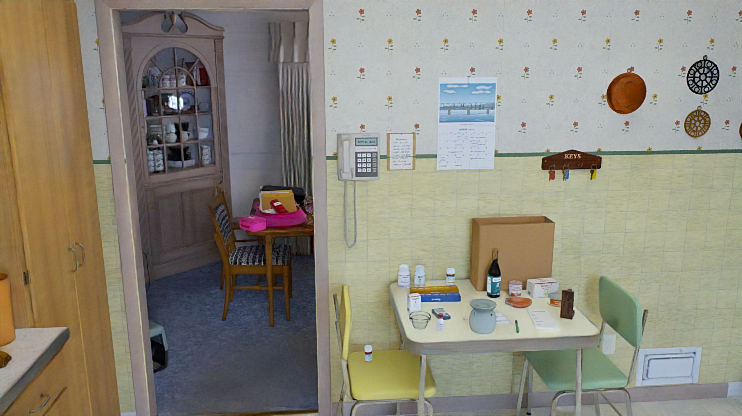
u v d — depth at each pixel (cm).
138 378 308.8
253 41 552.6
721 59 297.9
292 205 429.8
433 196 301.3
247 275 541.9
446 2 280.9
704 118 302.8
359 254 304.9
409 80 287.6
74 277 252.2
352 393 262.5
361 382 267.8
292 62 540.1
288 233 406.3
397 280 309.8
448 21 282.9
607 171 305.9
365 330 314.5
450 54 286.5
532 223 302.6
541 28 287.2
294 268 559.9
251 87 561.6
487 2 282.5
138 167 503.1
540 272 294.1
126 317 300.9
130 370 308.7
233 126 568.3
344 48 281.8
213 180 562.9
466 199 303.1
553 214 308.7
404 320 261.3
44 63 228.2
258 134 571.9
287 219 411.1
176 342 411.9
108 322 290.6
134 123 494.8
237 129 569.2
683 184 311.0
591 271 317.7
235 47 552.5
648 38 292.6
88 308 266.0
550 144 300.4
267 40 553.4
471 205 304.0
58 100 239.9
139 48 489.8
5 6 200.1
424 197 301.0
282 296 492.7
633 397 335.9
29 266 214.2
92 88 276.5
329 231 300.9
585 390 269.0
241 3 272.5
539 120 297.2
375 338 316.0
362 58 283.5
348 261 305.3
